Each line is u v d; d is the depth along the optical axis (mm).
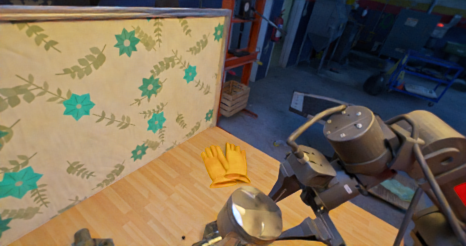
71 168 663
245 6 2063
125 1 1661
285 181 354
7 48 438
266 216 315
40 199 627
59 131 588
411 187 2151
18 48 451
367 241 797
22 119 510
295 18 4558
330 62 6264
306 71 5182
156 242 677
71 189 695
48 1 1313
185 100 961
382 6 8181
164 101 859
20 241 620
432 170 264
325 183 272
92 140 679
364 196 2127
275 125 2948
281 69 5005
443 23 6871
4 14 404
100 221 702
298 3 4413
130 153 833
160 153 981
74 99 584
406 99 4677
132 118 768
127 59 656
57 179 643
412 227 1912
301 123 3105
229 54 2431
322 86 4507
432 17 6753
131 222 716
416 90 4569
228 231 302
